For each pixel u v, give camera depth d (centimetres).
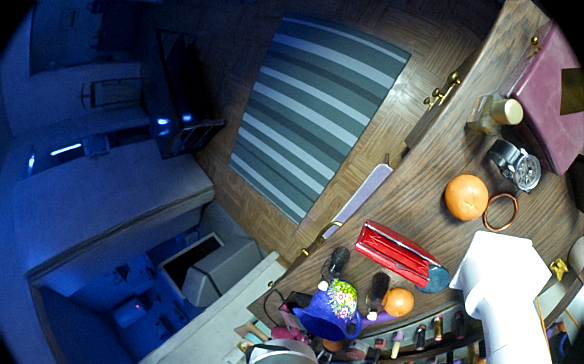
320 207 122.6
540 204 10.5
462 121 16.2
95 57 335.4
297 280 46.1
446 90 34.1
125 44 204.9
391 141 83.2
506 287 10.8
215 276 136.2
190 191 162.0
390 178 25.1
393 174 24.6
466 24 34.7
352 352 38.7
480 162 16.2
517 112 6.8
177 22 132.4
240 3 90.3
